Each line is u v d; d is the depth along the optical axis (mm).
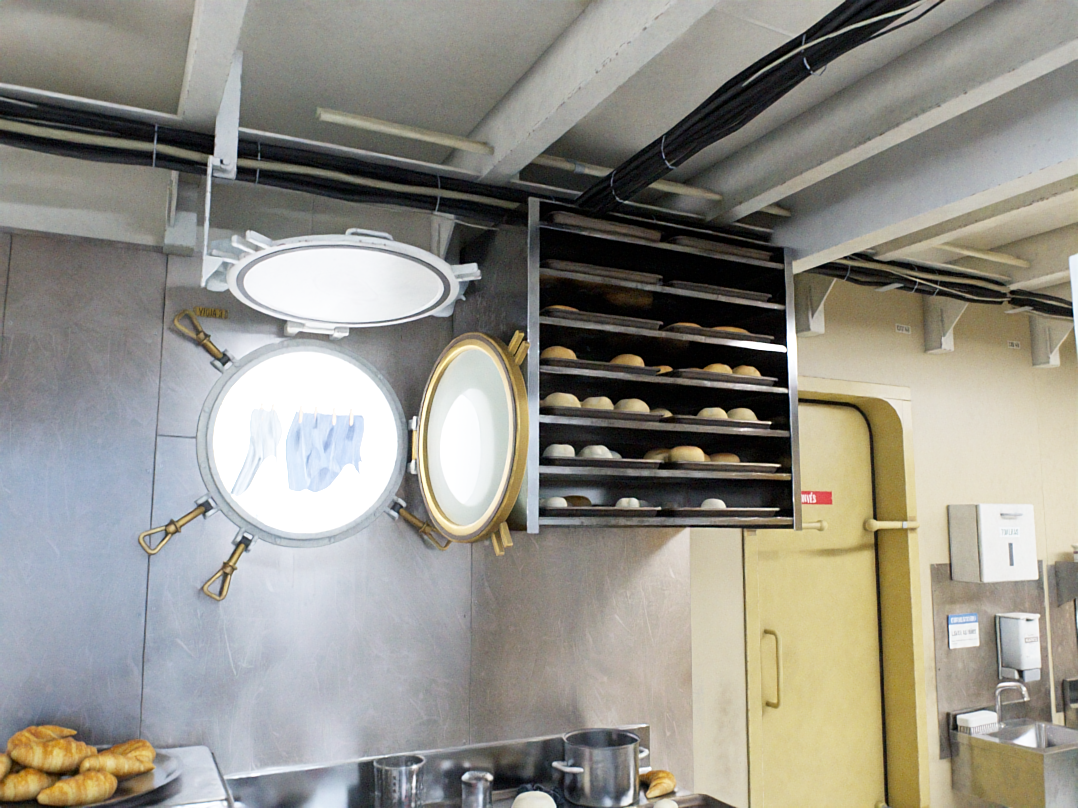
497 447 1685
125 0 1425
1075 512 3232
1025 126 1593
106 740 1685
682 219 2117
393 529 2005
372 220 2072
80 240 1766
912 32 1517
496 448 1688
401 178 1775
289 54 1599
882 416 2882
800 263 2152
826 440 2841
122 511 1747
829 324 2740
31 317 1711
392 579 1990
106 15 1468
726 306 2059
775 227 2208
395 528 2007
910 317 2923
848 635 2787
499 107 1773
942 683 2784
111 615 1716
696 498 2355
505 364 1664
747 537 2473
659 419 1867
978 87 1440
